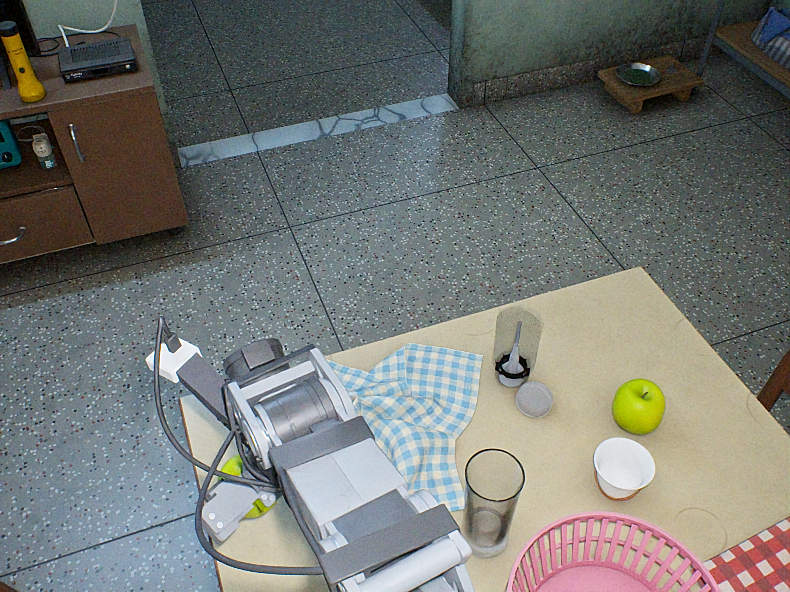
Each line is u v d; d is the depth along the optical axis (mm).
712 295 2236
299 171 2657
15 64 1880
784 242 2400
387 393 1013
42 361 2059
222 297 2228
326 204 2530
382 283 2269
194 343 2104
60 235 2222
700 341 1120
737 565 875
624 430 1011
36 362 2056
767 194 2570
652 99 2988
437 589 495
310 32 3372
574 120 2884
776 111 2929
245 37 3339
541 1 2748
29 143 2253
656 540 902
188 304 2208
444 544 469
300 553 891
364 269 2312
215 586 1626
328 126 2854
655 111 2928
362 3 3574
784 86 2587
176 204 2294
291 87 3047
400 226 2452
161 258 2345
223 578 870
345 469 532
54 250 2250
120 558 1670
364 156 2720
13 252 2204
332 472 531
